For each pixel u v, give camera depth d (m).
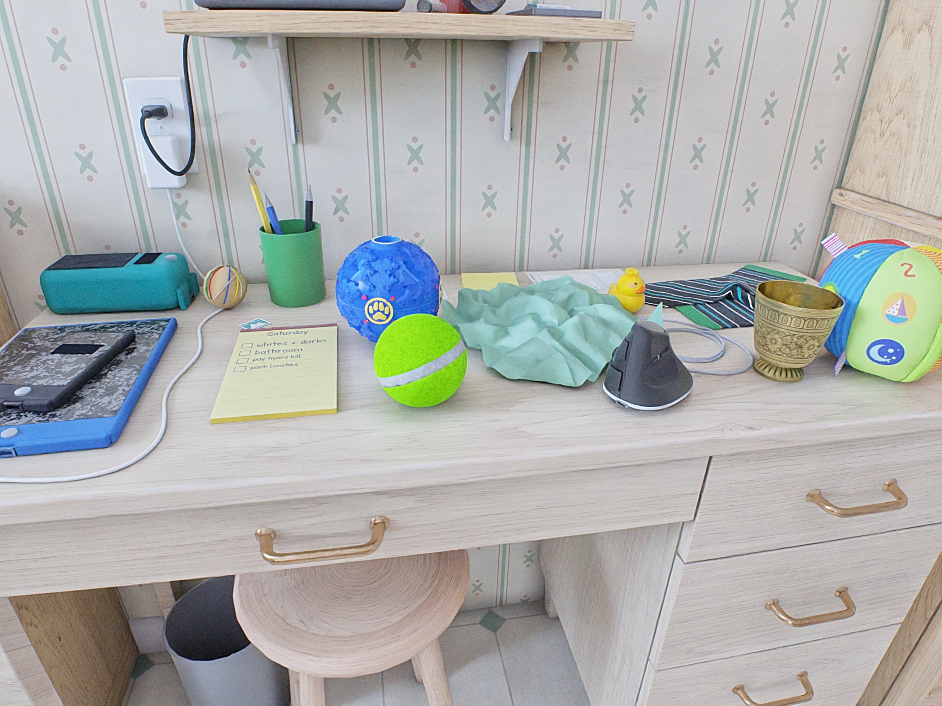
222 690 0.895
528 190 0.842
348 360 0.628
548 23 0.584
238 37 0.693
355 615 0.672
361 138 0.771
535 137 0.810
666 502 0.562
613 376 0.548
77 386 0.533
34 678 0.578
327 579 0.718
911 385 0.601
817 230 0.957
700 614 0.656
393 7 0.568
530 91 0.781
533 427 0.523
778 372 0.602
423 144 0.788
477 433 0.513
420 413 0.539
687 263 0.942
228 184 0.767
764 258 0.964
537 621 1.206
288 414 0.528
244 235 0.801
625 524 0.566
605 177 0.853
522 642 1.162
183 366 0.610
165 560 0.489
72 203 0.742
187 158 0.739
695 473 0.551
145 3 0.659
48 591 0.483
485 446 0.496
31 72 0.668
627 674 0.773
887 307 0.556
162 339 0.638
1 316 0.768
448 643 1.157
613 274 0.882
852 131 0.887
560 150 0.824
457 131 0.788
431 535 0.528
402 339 0.504
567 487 0.530
